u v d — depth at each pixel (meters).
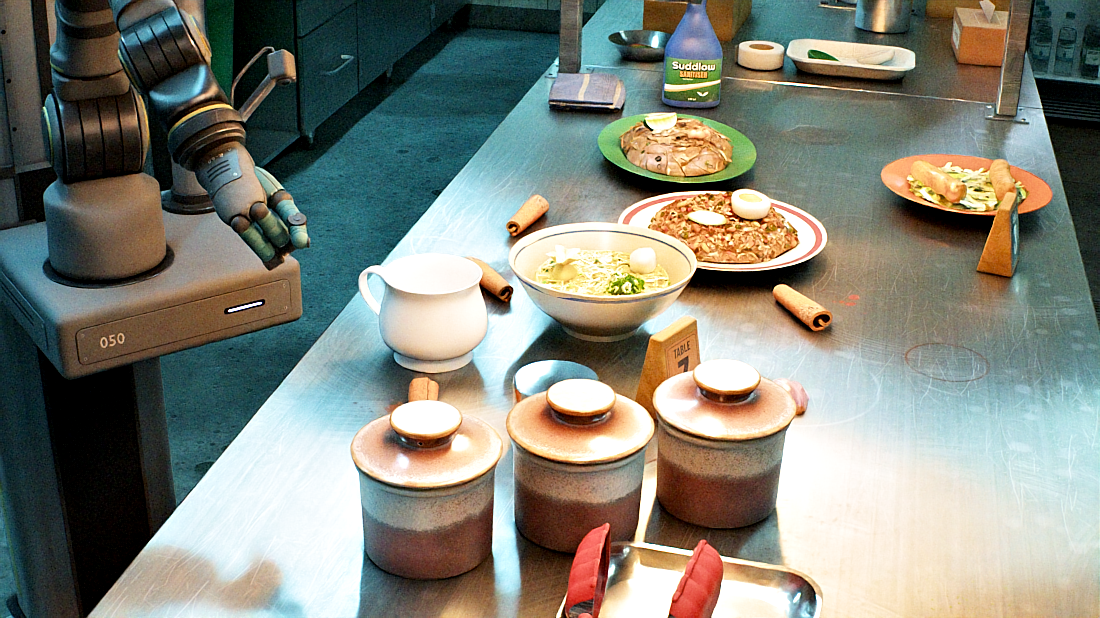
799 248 1.598
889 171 1.820
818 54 2.293
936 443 1.254
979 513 1.154
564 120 2.034
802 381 1.353
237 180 1.153
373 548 1.069
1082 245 4.025
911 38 2.503
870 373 1.370
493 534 1.117
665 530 1.127
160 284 1.596
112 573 2.008
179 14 1.208
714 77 2.078
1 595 2.470
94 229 1.567
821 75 2.274
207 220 1.767
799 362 1.387
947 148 1.970
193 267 1.639
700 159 1.810
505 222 1.689
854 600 1.048
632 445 1.069
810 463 1.221
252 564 1.072
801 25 2.558
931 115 2.103
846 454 1.235
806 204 1.764
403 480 1.020
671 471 1.128
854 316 1.482
